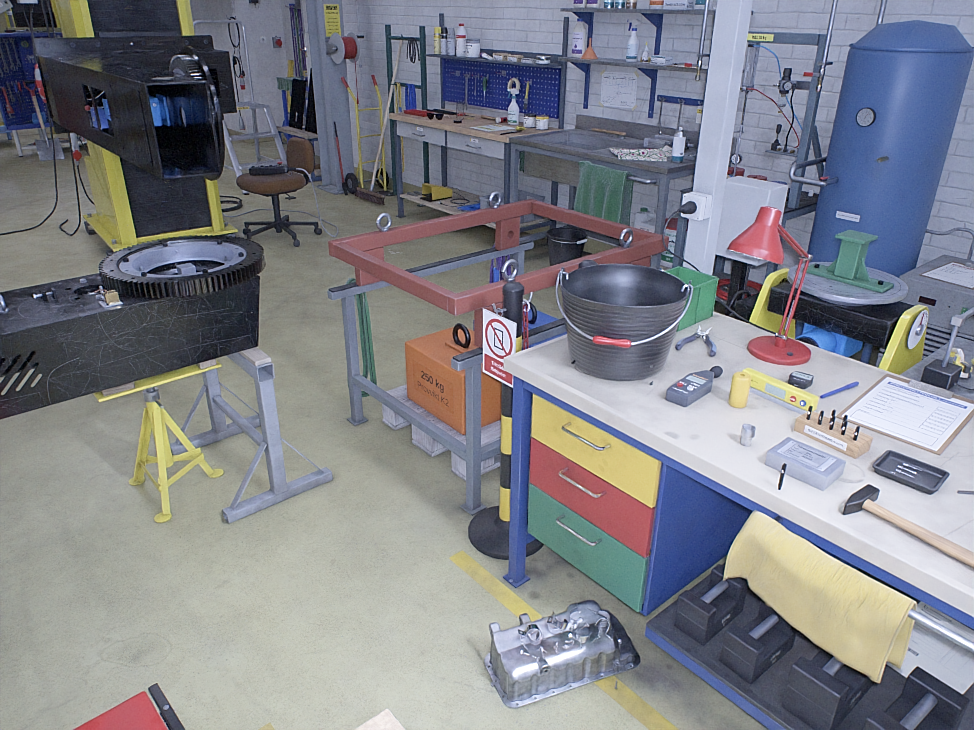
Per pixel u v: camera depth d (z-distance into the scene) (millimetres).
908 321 2094
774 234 1772
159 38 4757
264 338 4081
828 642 1393
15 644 2137
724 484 1576
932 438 1677
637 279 2077
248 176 5545
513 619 2239
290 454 3042
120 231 5133
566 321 1960
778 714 1723
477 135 5258
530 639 2009
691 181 4675
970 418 1760
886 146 3247
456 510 2716
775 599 1470
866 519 1417
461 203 6007
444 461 3004
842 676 1728
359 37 6590
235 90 9507
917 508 1449
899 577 1328
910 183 3289
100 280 2461
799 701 1694
